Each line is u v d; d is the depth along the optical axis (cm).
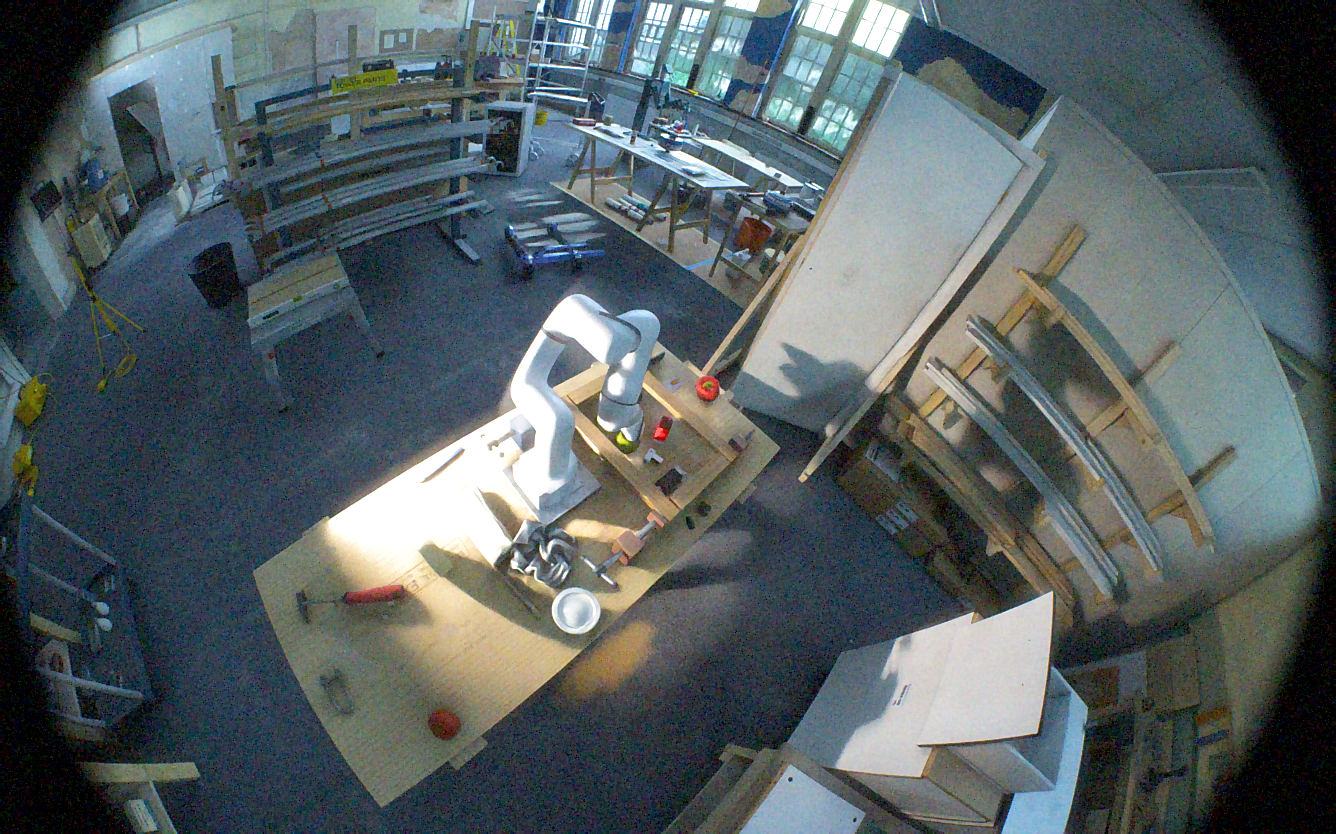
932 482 212.2
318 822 53.0
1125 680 97.3
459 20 491.0
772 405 235.2
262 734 63.8
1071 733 57.5
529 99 762.2
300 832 46.1
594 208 370.6
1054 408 123.6
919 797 60.6
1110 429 116.4
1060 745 45.1
